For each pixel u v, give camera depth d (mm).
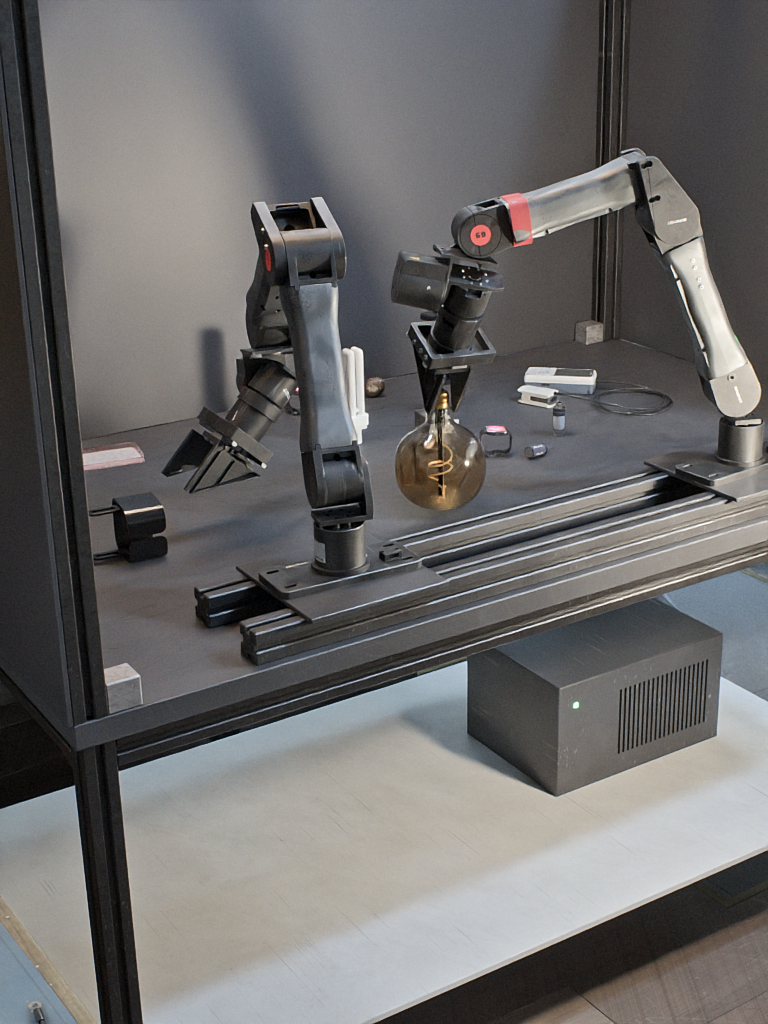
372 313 2726
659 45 2738
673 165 2773
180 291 2516
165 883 2363
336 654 1792
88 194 2384
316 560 1855
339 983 2137
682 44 2690
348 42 2543
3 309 1513
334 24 2520
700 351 2114
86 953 2210
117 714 1658
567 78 2799
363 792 2591
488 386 2728
